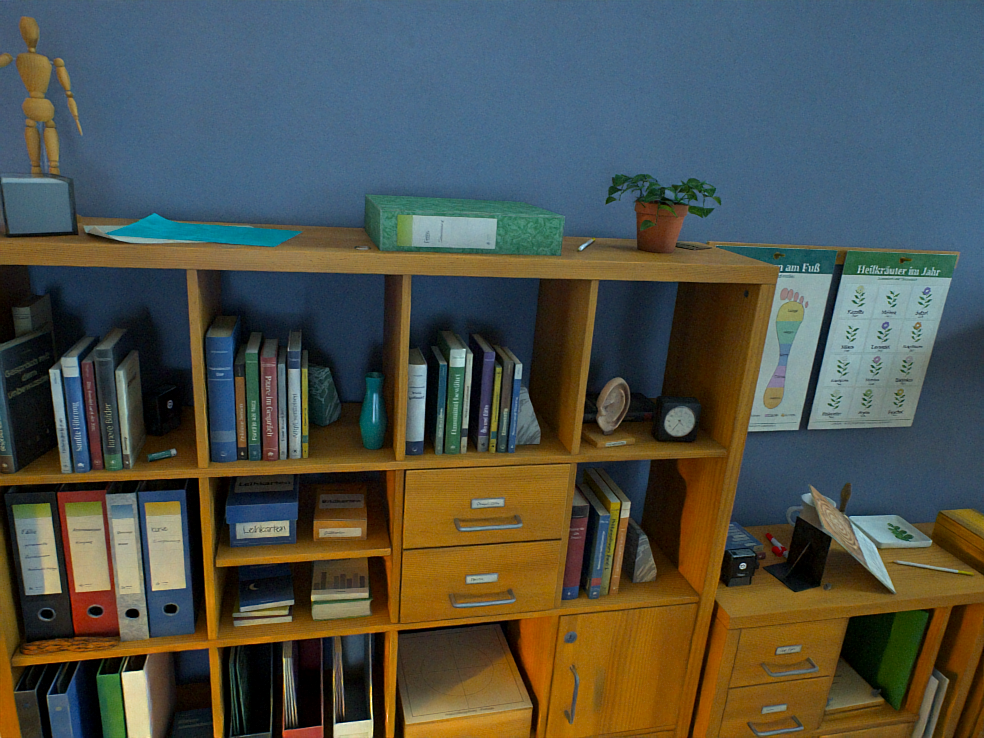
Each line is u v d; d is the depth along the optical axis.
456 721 1.623
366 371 1.663
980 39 1.757
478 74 1.513
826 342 1.914
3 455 1.215
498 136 1.563
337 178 1.513
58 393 1.198
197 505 1.473
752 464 2.009
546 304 1.616
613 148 1.631
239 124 1.438
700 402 1.657
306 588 1.586
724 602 1.693
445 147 1.545
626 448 1.517
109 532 1.312
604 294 1.740
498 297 1.680
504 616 1.550
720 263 1.414
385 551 1.440
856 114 1.744
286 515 1.405
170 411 1.428
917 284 1.920
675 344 1.769
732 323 1.529
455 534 1.454
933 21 1.714
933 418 2.111
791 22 1.634
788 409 1.952
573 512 1.543
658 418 1.552
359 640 1.799
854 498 2.139
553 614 1.579
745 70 1.645
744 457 1.995
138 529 1.323
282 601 1.476
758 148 1.713
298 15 1.401
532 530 1.494
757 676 1.730
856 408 2.006
